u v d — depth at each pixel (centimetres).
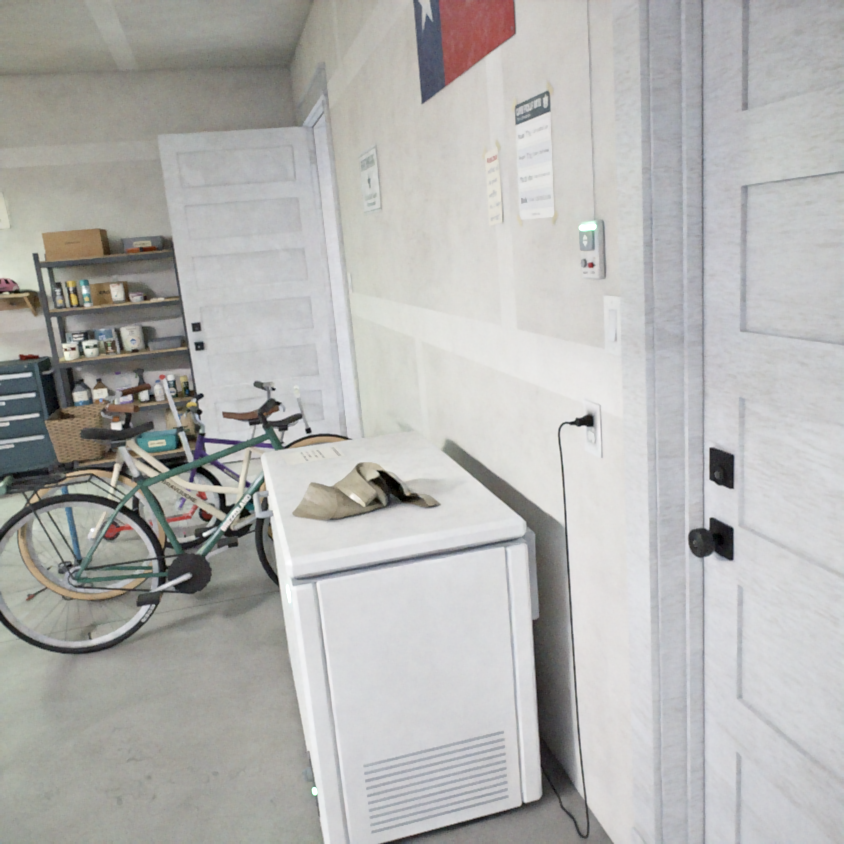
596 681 195.1
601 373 168.9
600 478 176.7
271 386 326.6
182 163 553.4
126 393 376.3
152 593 314.2
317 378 605.1
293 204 575.6
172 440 610.2
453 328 274.1
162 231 617.5
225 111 611.3
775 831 148.7
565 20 162.4
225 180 561.9
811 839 138.5
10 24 458.0
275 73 614.8
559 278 183.0
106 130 593.1
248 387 595.0
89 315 616.5
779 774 142.9
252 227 572.6
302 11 482.8
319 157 575.8
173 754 250.8
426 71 261.0
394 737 195.7
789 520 132.3
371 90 347.0
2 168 580.8
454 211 254.2
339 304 602.7
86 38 498.6
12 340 606.2
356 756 194.1
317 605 184.0
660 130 137.4
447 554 190.4
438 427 314.7
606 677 188.8
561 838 201.8
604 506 176.7
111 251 611.1
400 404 381.6
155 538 319.1
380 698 192.5
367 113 361.7
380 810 199.0
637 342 148.3
